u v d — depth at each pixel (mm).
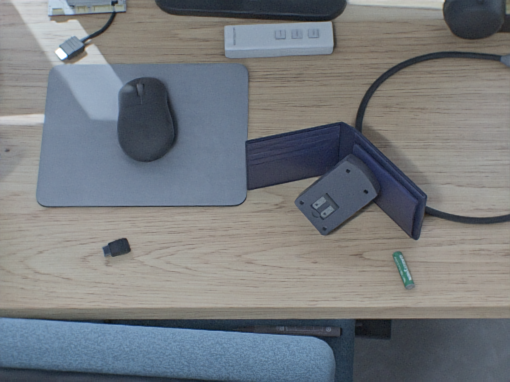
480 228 1431
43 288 1407
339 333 1662
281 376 1222
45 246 1433
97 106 1518
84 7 1580
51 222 1447
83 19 1587
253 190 1462
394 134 1494
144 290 1403
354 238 1428
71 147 1491
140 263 1419
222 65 1543
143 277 1411
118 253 1419
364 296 1393
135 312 1403
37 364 1238
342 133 1409
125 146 1462
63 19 1588
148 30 1576
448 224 1434
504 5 1518
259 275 1409
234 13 1572
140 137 1457
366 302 1390
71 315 1411
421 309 1391
